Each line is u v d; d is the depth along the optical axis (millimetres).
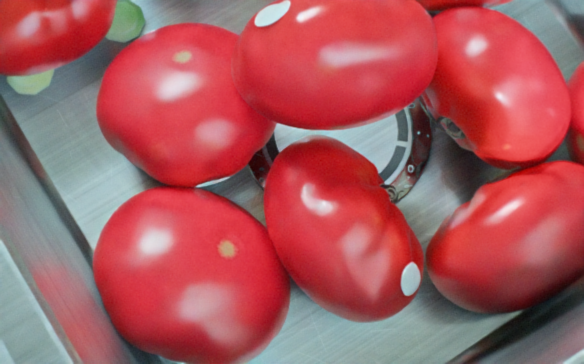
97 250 507
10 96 588
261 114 488
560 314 503
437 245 505
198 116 500
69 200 573
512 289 484
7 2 525
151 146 506
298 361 552
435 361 554
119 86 519
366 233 472
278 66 445
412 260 493
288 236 483
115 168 578
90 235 568
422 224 575
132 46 539
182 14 605
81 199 573
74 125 584
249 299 493
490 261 478
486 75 484
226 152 507
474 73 487
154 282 480
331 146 503
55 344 366
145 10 605
